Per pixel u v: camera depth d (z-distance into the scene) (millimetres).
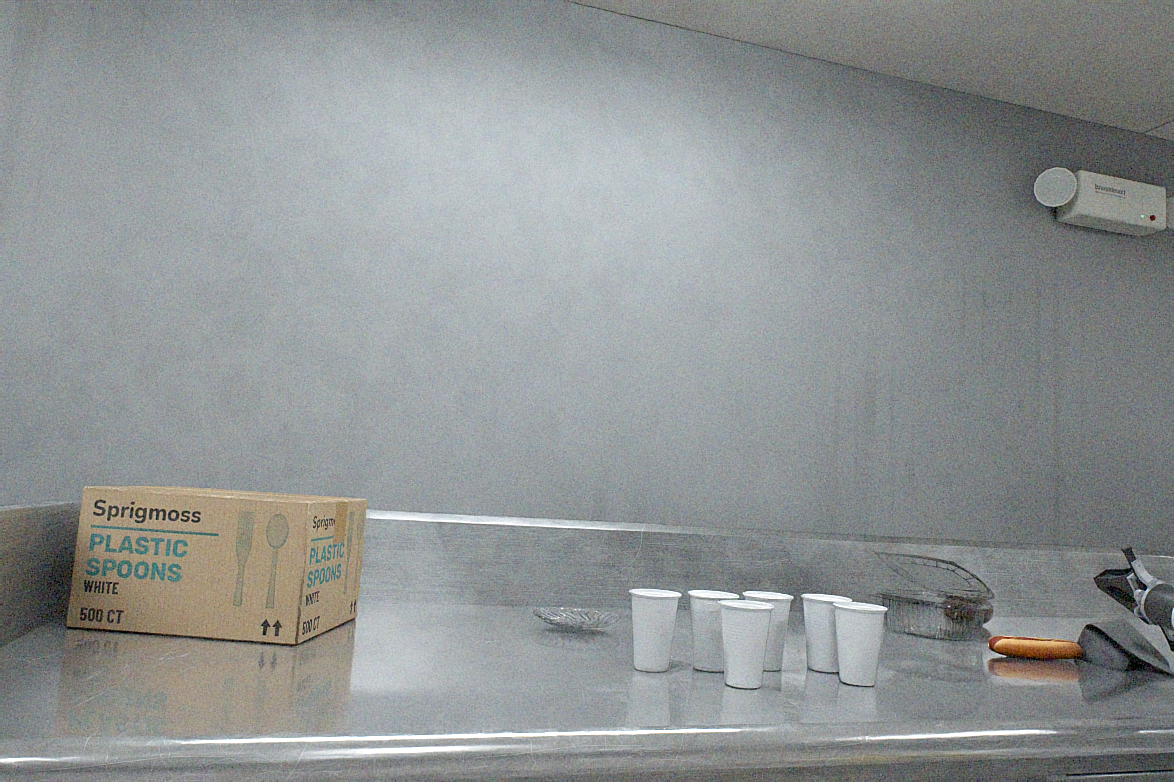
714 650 1106
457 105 1645
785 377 1804
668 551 1666
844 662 1091
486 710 856
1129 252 2112
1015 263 2007
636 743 816
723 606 1043
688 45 1802
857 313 1869
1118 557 1988
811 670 1158
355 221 1571
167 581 1119
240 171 1520
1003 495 1942
